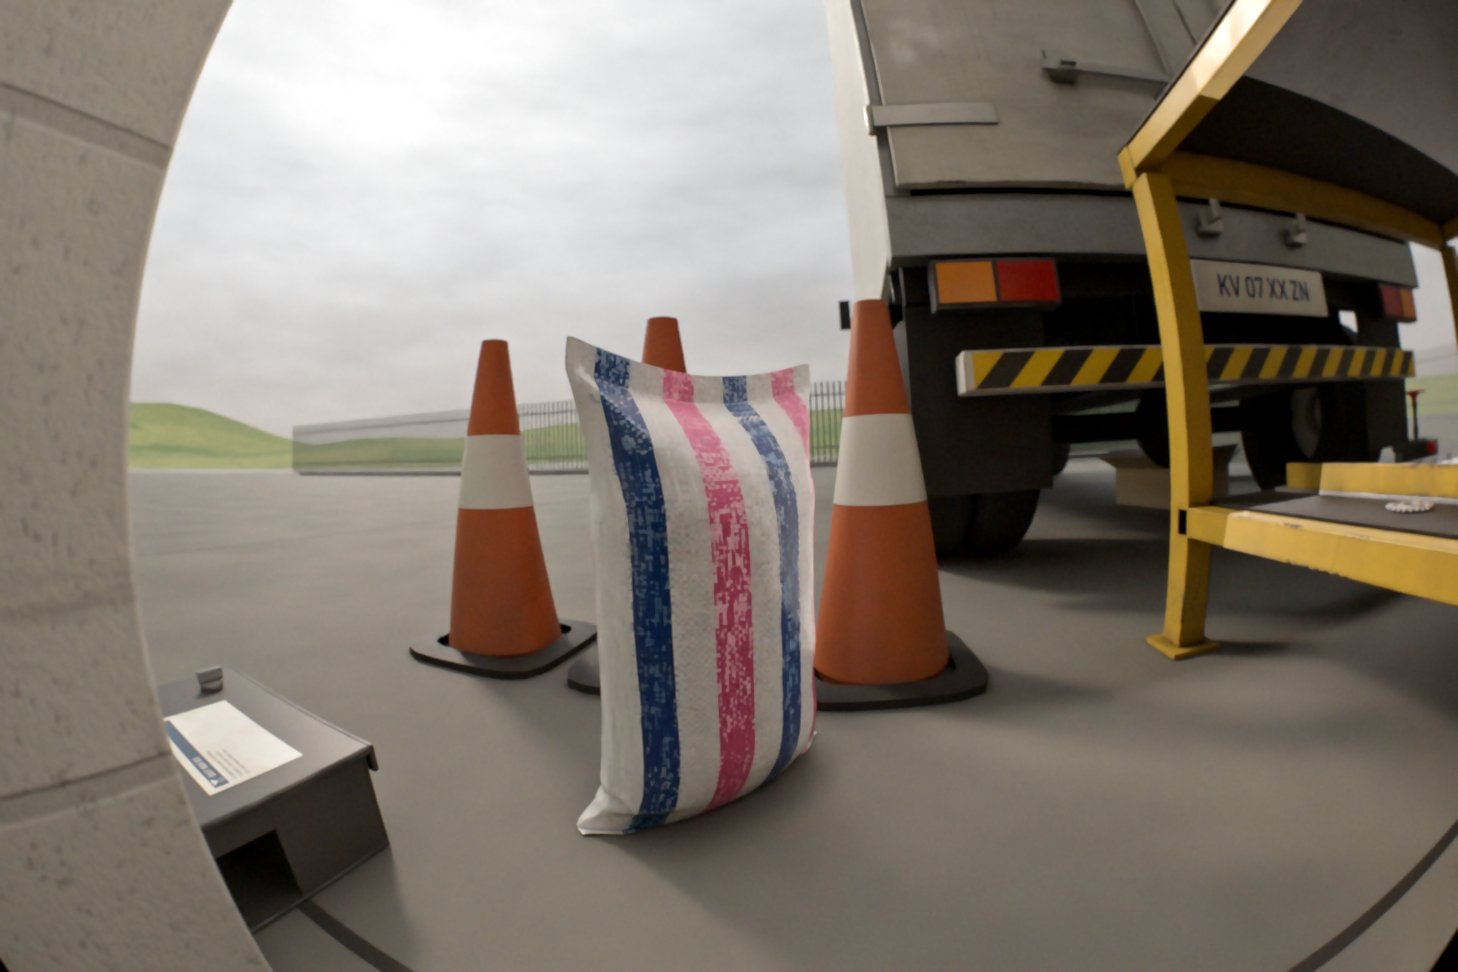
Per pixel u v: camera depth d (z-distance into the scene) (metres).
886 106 0.997
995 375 0.970
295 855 0.212
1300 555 0.302
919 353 1.124
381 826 0.297
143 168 0.092
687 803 0.365
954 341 1.105
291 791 0.227
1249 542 0.395
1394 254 0.599
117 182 0.083
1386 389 0.709
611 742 0.374
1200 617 0.518
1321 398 0.954
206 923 0.071
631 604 0.370
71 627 0.066
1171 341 0.567
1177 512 0.563
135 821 0.065
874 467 0.671
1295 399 1.234
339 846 0.251
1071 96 0.896
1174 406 0.571
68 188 0.063
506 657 0.753
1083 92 0.888
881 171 1.031
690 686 0.365
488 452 0.805
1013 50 0.930
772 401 0.499
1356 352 0.684
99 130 0.069
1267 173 0.514
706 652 0.370
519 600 0.780
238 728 0.269
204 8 0.095
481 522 0.782
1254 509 0.421
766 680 0.391
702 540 0.376
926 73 0.982
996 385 0.969
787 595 0.415
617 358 0.404
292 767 0.248
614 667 0.375
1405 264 0.578
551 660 0.743
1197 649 0.500
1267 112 0.394
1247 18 0.248
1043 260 0.938
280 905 0.184
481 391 0.826
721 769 0.369
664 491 0.373
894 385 0.692
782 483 0.429
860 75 1.132
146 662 0.093
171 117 0.098
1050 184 0.920
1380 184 0.371
